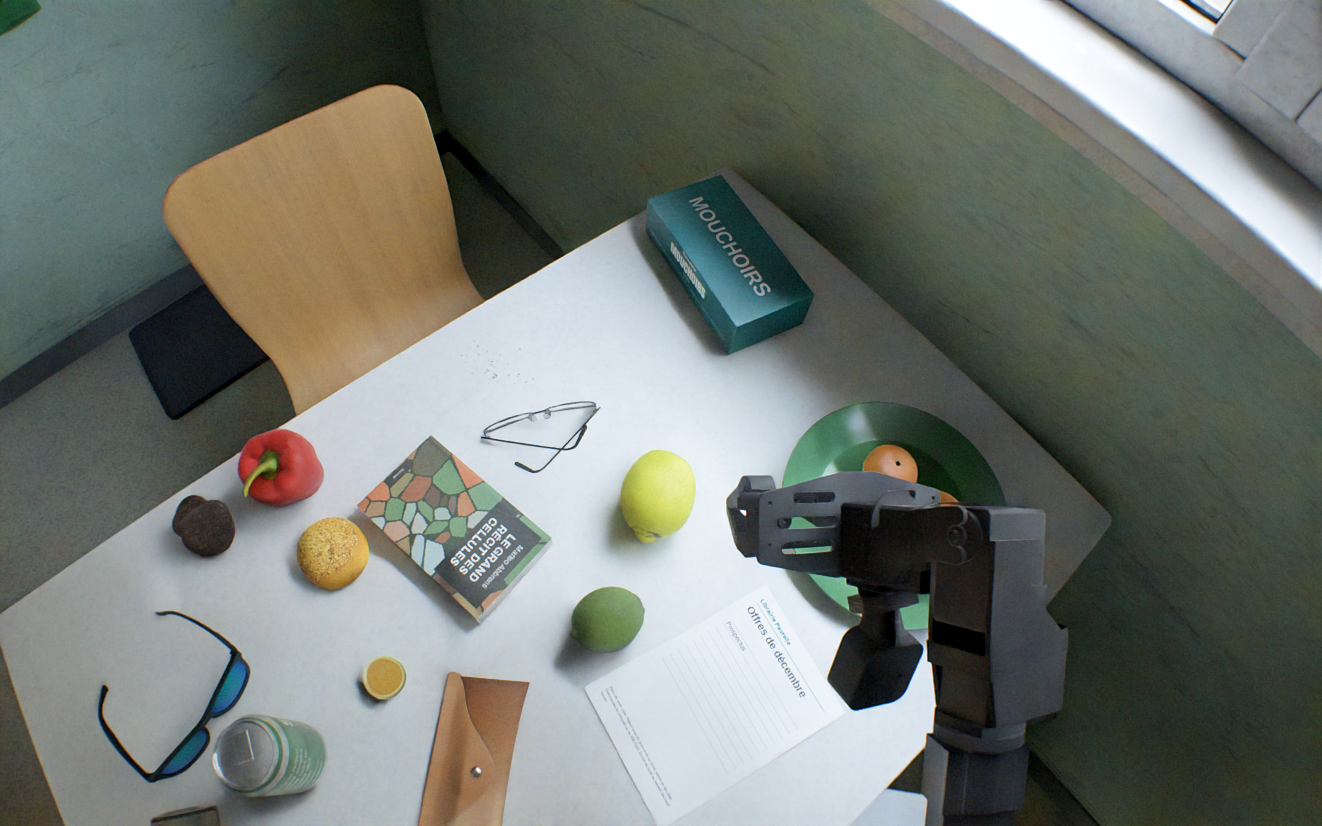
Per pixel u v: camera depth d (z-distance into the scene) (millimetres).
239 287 956
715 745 617
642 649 658
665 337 831
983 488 737
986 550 308
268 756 494
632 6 975
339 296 1069
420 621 660
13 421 1522
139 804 556
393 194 1015
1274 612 635
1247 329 529
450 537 678
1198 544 685
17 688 592
